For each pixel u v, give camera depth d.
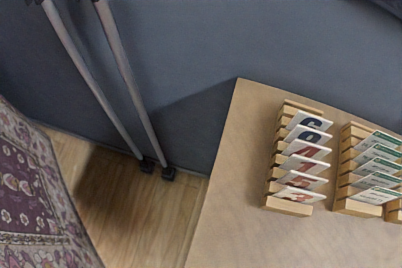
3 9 0.382
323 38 0.303
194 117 0.683
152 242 1.170
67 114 1.014
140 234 1.183
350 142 0.364
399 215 0.312
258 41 0.359
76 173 1.292
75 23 0.417
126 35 0.428
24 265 0.428
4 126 0.676
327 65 0.349
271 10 0.294
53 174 0.967
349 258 0.332
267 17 0.308
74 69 0.604
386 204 0.362
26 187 0.666
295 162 0.318
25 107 1.154
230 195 0.377
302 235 0.352
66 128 1.271
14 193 0.570
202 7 0.326
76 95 0.774
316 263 0.333
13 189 0.575
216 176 0.388
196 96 0.575
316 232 0.353
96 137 1.230
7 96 1.072
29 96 0.945
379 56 0.279
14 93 0.977
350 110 0.429
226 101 0.557
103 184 1.274
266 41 0.353
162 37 0.413
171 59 0.468
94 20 0.401
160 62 0.487
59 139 1.366
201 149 0.913
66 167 1.303
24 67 0.667
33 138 0.914
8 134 0.688
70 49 0.416
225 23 0.344
